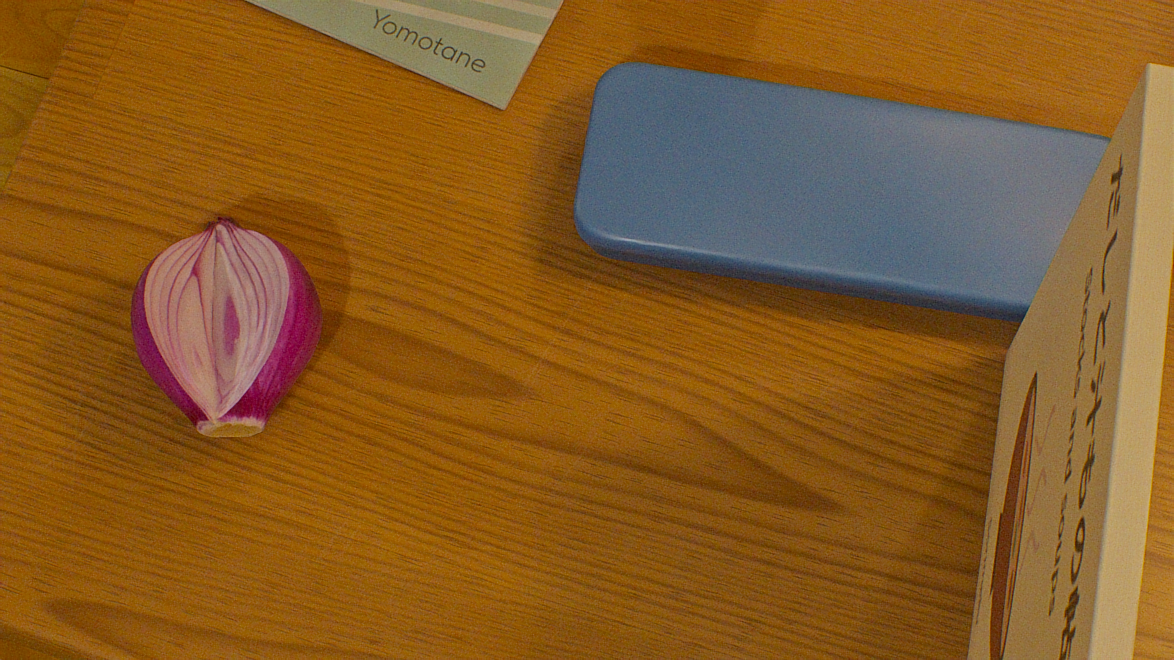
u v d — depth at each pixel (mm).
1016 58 920
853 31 925
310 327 840
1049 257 857
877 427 872
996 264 856
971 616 848
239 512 865
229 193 907
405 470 869
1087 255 701
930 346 882
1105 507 597
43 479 870
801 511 862
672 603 851
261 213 904
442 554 859
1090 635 586
